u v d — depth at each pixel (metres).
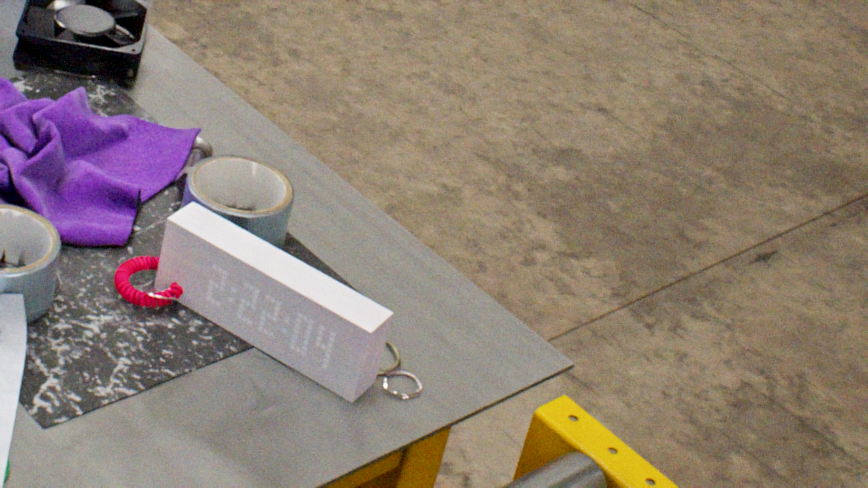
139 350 1.318
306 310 1.310
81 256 1.407
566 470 1.291
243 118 1.647
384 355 1.372
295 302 1.313
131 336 1.331
